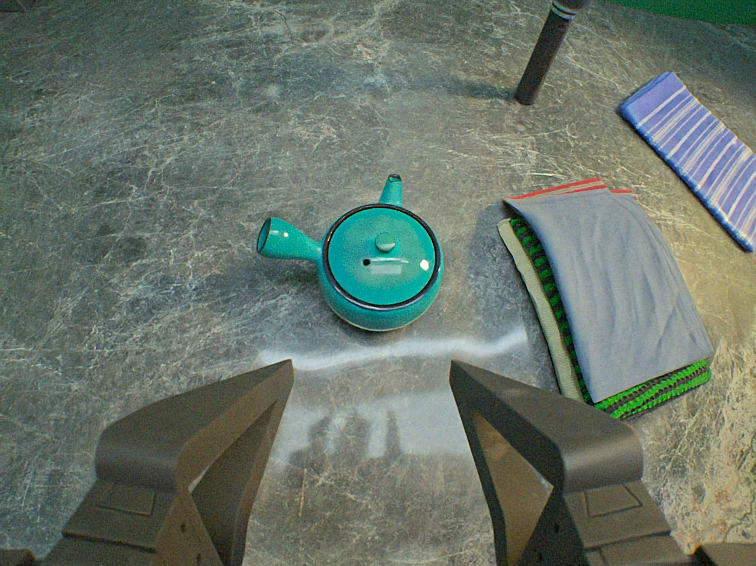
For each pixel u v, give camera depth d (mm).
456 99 392
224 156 346
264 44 414
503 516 90
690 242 346
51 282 287
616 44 481
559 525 63
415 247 258
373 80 395
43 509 219
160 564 53
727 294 325
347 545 232
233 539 86
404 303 249
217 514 89
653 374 247
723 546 51
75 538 53
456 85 401
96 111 366
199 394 95
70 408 250
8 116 361
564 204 330
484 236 329
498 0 491
